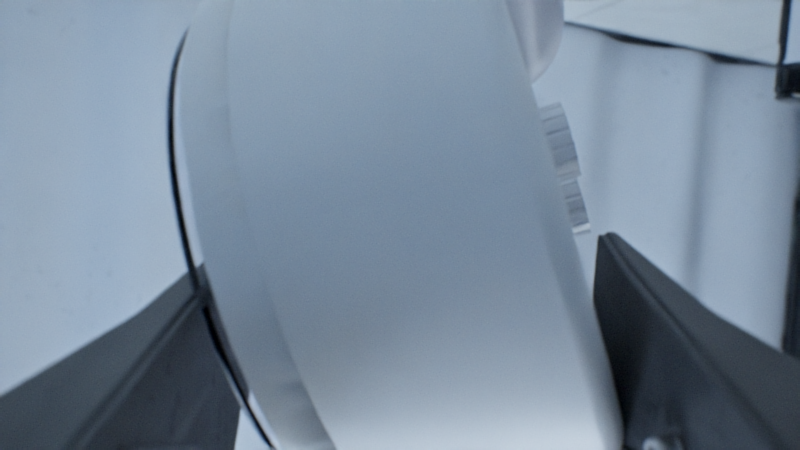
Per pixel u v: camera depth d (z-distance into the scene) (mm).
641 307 89
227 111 86
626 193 806
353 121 81
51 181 600
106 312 607
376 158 80
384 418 87
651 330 86
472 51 79
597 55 763
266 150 83
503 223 77
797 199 981
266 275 83
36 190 592
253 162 84
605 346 105
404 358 83
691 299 85
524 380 83
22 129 581
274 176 83
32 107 585
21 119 580
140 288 608
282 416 88
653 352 85
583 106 757
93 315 609
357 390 85
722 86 855
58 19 595
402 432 88
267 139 84
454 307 80
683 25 710
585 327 80
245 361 85
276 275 82
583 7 680
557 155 109
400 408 86
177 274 626
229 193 84
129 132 600
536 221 76
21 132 581
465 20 81
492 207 77
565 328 79
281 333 84
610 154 797
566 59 747
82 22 606
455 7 82
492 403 85
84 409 66
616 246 102
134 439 71
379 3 86
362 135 81
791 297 852
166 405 79
